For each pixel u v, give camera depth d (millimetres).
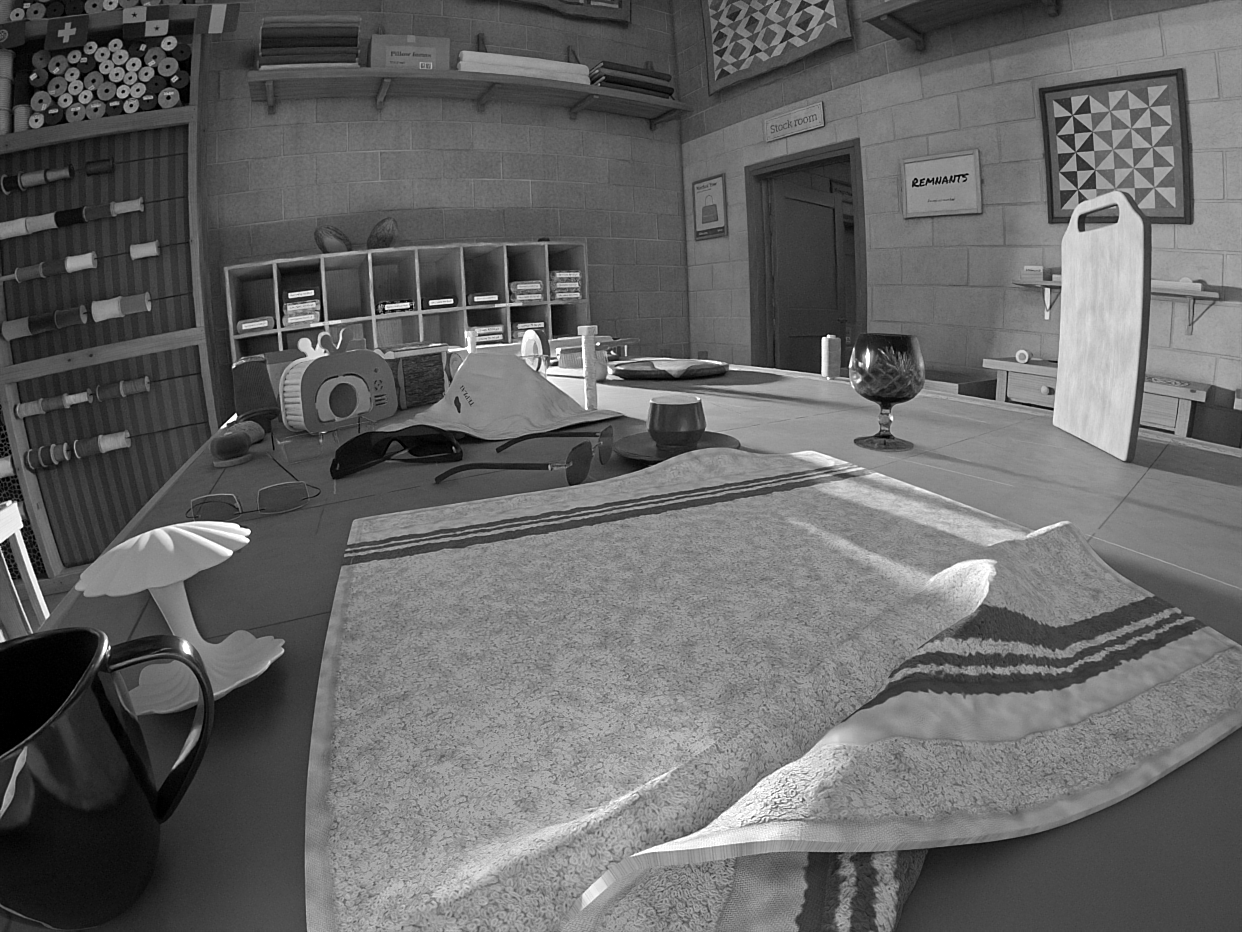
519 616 282
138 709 168
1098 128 1556
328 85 2469
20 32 1309
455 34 2910
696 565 332
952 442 615
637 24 3501
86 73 1602
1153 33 1215
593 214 3752
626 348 2079
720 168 3661
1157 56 1241
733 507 425
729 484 481
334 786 163
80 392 2078
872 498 427
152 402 2311
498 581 321
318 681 229
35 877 71
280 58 2203
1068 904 99
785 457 557
